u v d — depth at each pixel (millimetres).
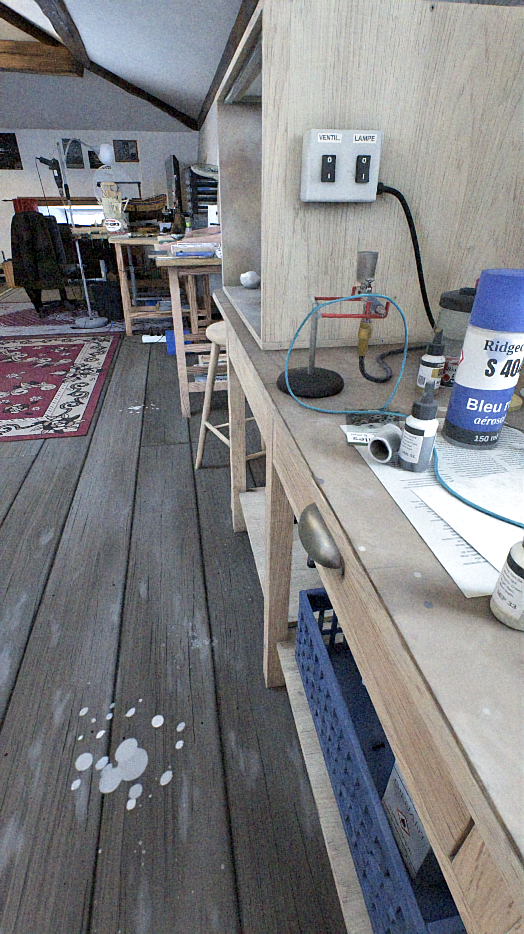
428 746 277
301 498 543
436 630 237
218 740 949
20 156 6049
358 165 545
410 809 592
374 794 543
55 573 1377
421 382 520
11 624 1210
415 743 295
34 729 969
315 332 517
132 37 3670
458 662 221
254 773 894
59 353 3366
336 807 700
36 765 907
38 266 4138
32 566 1403
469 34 531
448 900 598
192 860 775
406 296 683
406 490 351
